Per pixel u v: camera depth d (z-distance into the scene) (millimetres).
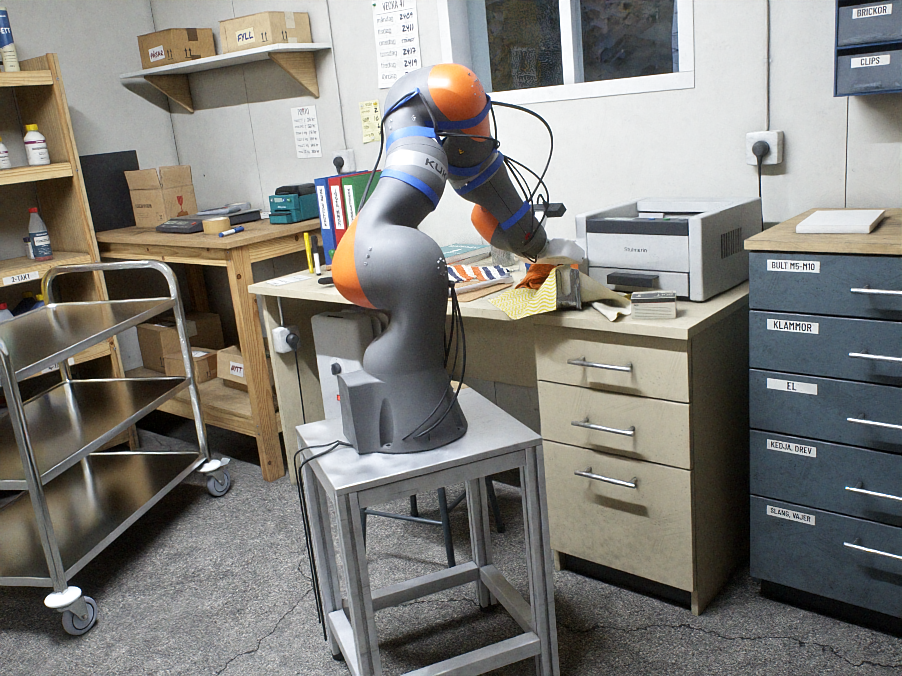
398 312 1670
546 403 2184
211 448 3496
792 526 1984
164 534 2788
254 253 2950
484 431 1779
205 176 3921
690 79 2336
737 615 2070
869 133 2089
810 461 1913
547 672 1857
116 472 2869
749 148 2245
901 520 1818
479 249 2867
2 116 3406
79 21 3603
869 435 1813
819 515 1934
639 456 2042
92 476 2856
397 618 2198
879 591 1891
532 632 1858
